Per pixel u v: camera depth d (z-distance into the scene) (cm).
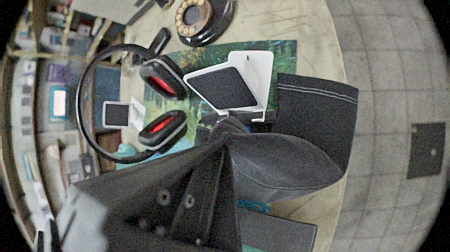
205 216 6.7
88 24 102.8
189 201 6.1
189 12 23.2
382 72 65.6
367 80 72.6
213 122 21.6
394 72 60.1
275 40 19.5
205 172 8.2
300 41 18.0
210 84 15.1
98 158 195.1
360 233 71.6
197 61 26.9
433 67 37.7
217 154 9.4
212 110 25.7
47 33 84.3
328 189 16.9
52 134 128.4
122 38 127.6
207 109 26.2
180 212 5.1
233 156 15.1
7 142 61.7
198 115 27.3
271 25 19.8
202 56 26.3
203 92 16.7
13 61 62.8
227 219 6.8
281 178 14.5
